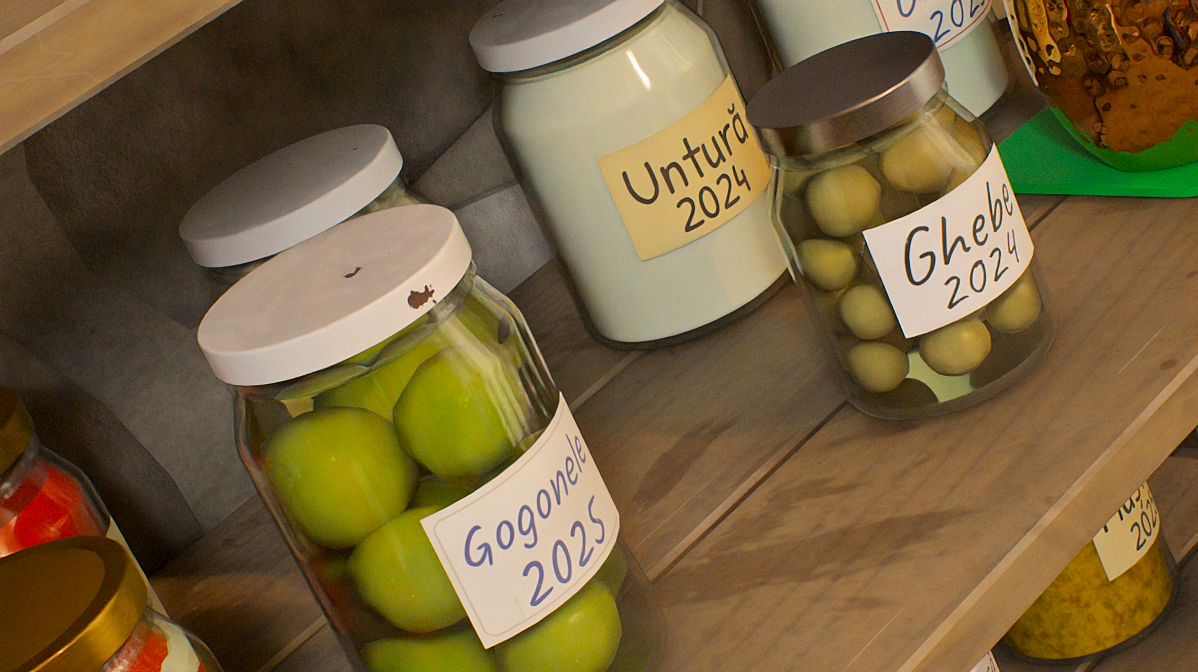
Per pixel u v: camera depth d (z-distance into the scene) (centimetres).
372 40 103.3
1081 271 86.3
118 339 96.9
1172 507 123.9
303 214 82.4
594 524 71.4
